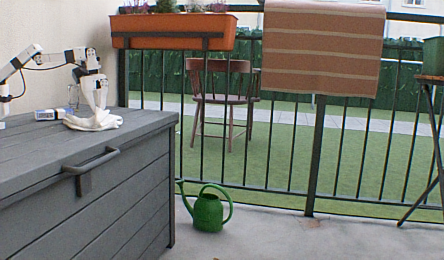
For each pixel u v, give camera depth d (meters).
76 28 1.241
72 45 1.230
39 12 1.028
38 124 0.791
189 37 1.314
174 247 1.201
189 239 1.267
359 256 1.179
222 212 1.343
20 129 0.723
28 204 0.481
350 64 1.323
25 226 0.475
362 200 1.459
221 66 2.462
